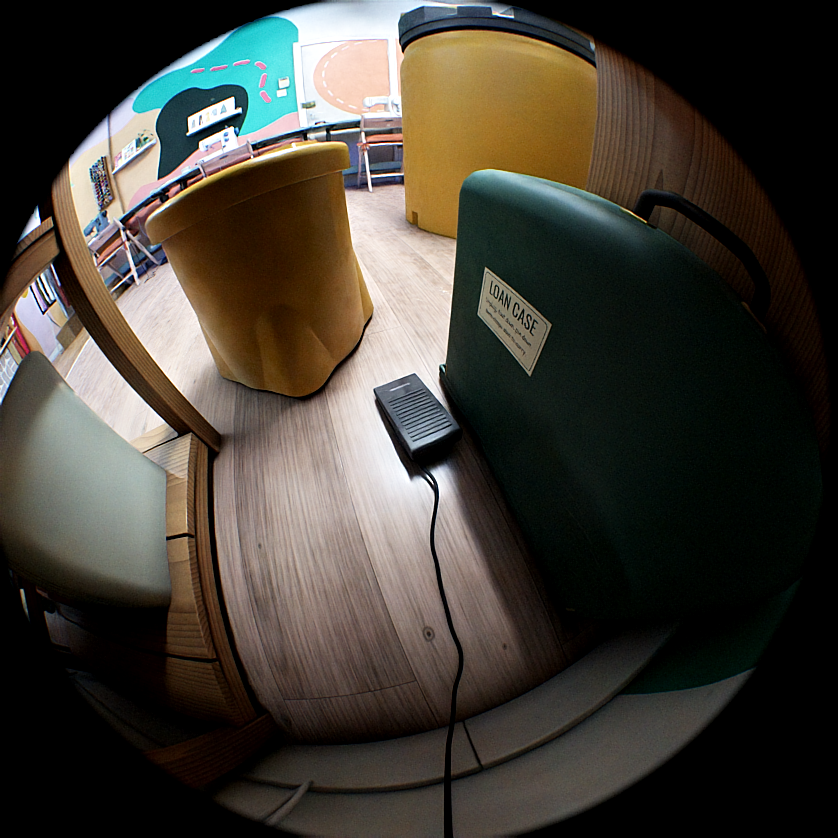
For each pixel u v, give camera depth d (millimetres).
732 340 52
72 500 100
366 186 1980
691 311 70
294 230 270
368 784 72
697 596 69
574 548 215
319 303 381
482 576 304
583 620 249
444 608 282
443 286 672
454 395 434
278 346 376
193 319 695
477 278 251
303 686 215
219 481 382
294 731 164
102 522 138
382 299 640
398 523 349
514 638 252
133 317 873
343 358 505
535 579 294
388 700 211
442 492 371
